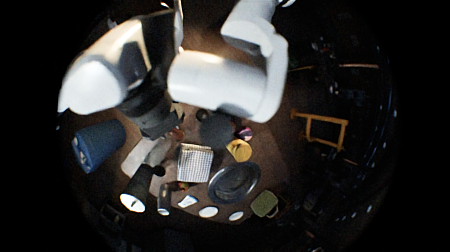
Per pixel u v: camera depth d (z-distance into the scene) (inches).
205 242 69.32
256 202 26.88
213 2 31.10
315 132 97.58
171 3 3.53
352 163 48.45
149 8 2.30
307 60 70.53
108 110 25.22
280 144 70.23
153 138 7.63
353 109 122.36
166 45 2.59
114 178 28.65
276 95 3.64
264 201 25.47
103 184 23.44
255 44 4.57
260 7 2.79
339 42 70.41
